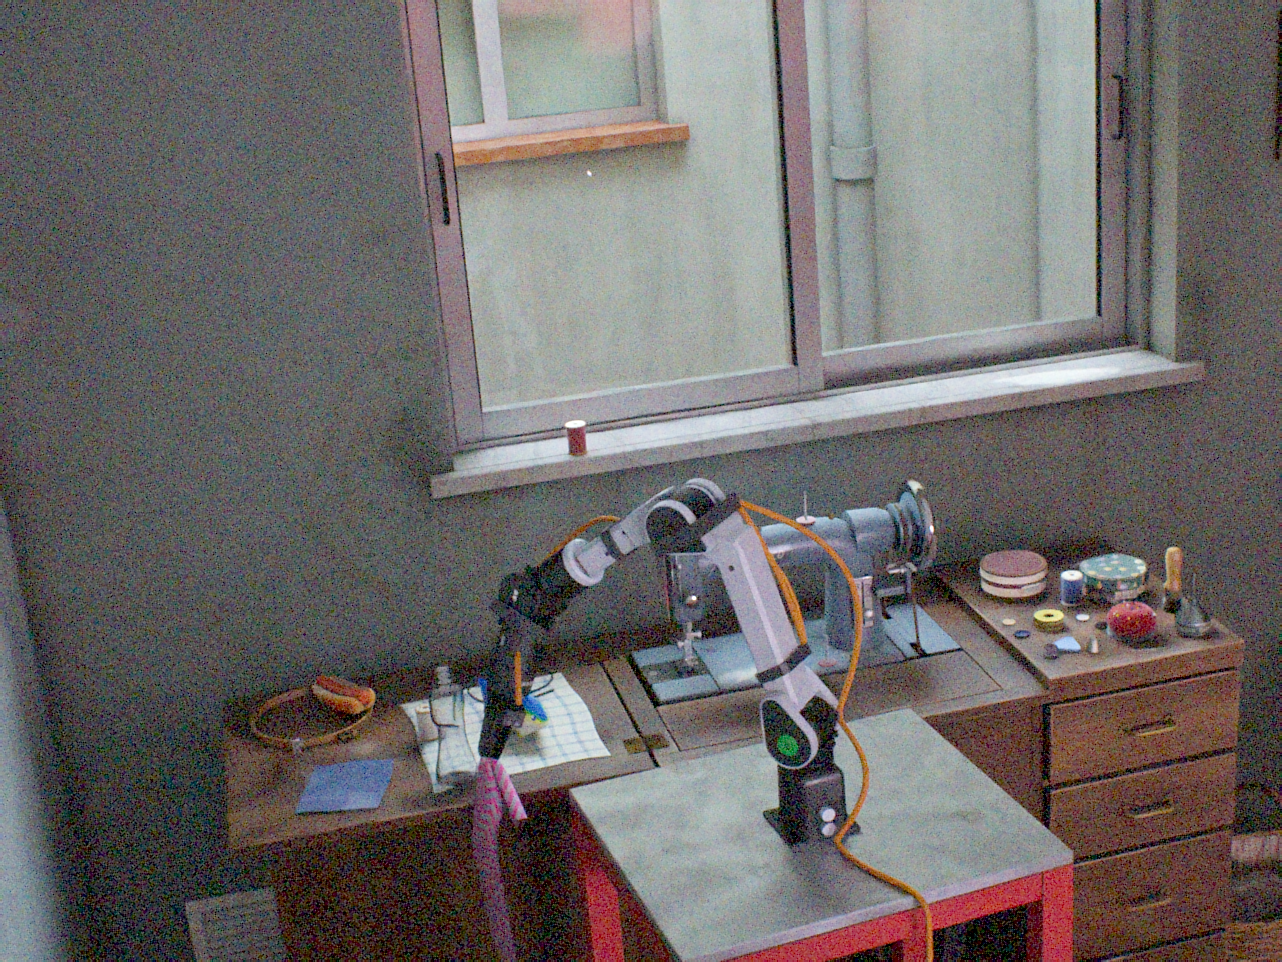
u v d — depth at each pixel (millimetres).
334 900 2528
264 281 2579
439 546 2768
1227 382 3026
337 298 2612
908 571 2623
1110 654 2567
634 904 2072
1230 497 3098
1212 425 3044
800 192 2839
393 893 2508
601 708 2576
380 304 2631
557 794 2375
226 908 2871
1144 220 2995
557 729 2524
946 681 2572
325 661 2779
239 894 2858
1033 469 2984
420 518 2747
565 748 2468
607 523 2825
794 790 2109
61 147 2453
